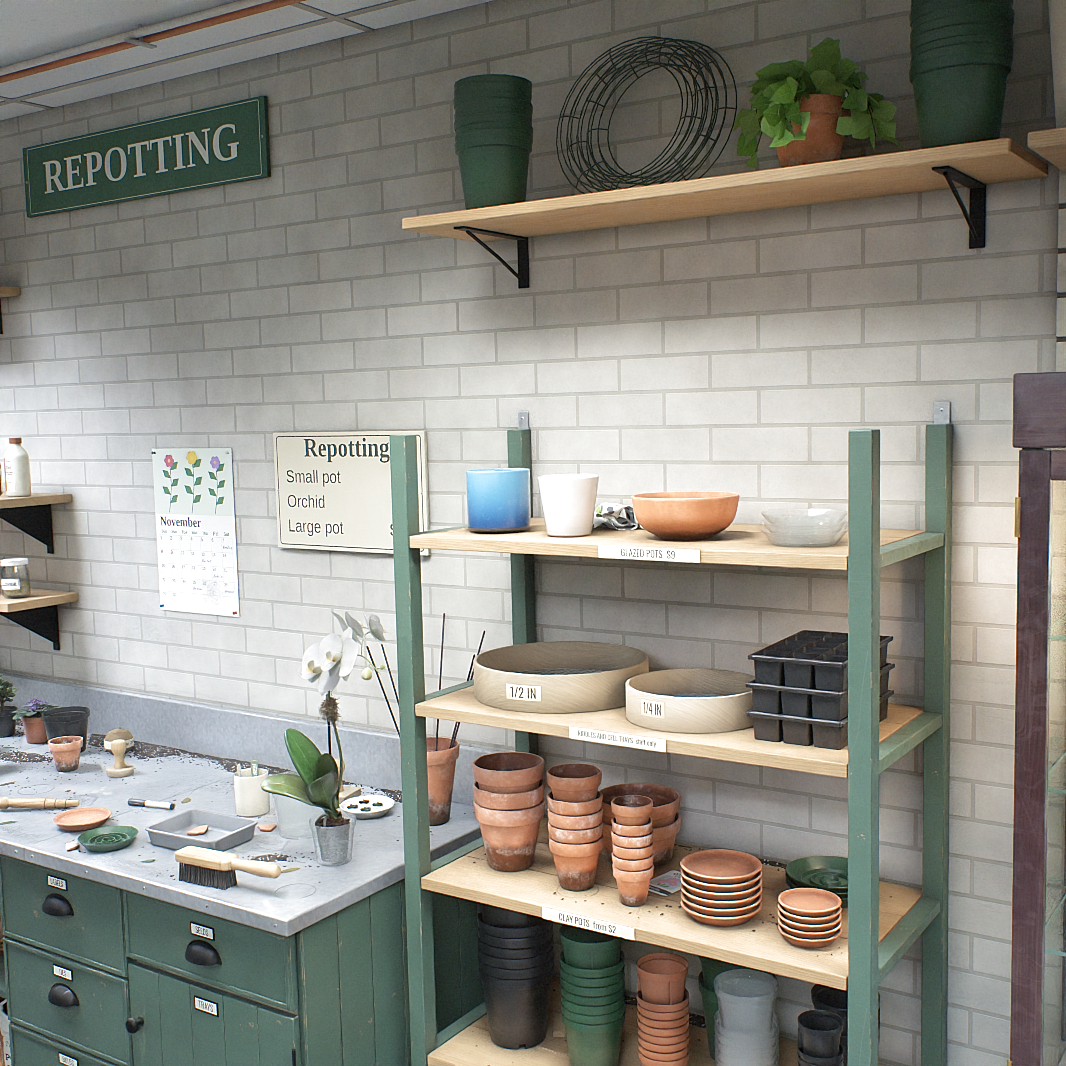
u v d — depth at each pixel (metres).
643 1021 2.408
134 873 2.644
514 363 2.874
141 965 2.689
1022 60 2.220
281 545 3.318
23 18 2.858
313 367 3.214
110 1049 2.764
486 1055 2.613
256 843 2.812
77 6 2.785
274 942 2.441
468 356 2.943
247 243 3.300
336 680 2.564
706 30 2.540
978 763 2.381
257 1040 2.496
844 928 2.281
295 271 3.216
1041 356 2.250
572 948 2.487
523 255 2.826
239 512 3.413
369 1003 2.598
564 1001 2.519
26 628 3.821
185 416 3.494
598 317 2.741
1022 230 2.247
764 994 2.510
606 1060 2.513
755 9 2.479
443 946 2.802
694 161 2.582
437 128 2.929
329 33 3.026
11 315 3.882
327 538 3.225
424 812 2.588
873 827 2.045
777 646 2.285
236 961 2.507
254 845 2.799
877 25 2.352
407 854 2.594
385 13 2.885
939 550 2.341
